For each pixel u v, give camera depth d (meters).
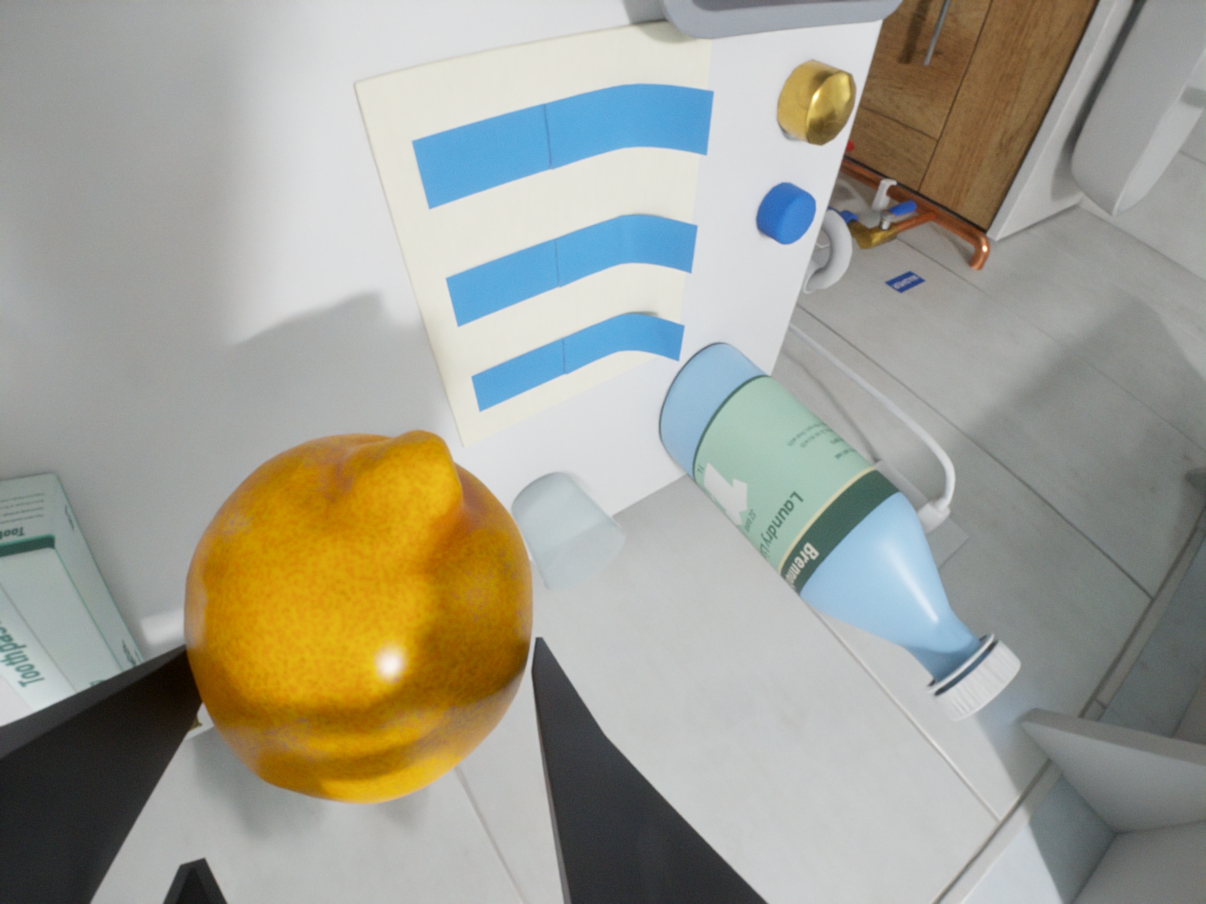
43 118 0.106
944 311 0.709
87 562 0.183
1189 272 0.848
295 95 0.138
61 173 0.116
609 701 0.395
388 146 0.161
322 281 0.182
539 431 0.312
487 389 0.261
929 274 0.767
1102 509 0.503
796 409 0.309
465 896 0.313
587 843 0.059
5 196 0.111
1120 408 0.600
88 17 0.099
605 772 0.072
